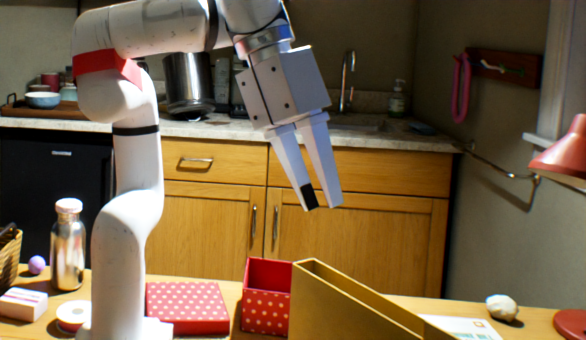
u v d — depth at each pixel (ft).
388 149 6.530
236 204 6.816
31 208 7.197
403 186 6.552
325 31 8.383
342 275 2.542
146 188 2.980
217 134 6.670
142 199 2.854
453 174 6.661
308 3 8.370
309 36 8.416
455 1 6.843
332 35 8.378
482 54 5.920
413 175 6.527
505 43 5.561
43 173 7.132
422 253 6.628
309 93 2.284
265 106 2.379
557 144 3.047
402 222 6.618
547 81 4.722
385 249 6.671
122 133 3.003
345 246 6.720
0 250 3.933
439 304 3.741
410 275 6.669
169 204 6.909
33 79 8.956
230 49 8.565
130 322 2.680
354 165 6.591
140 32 2.494
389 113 8.034
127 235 2.618
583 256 4.222
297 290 2.617
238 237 6.854
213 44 2.610
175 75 7.069
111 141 6.992
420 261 6.640
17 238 3.792
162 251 6.979
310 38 8.418
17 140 7.126
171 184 6.857
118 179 3.066
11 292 3.484
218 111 7.901
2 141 7.150
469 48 6.246
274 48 2.354
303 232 6.760
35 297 3.434
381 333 2.201
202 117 7.500
